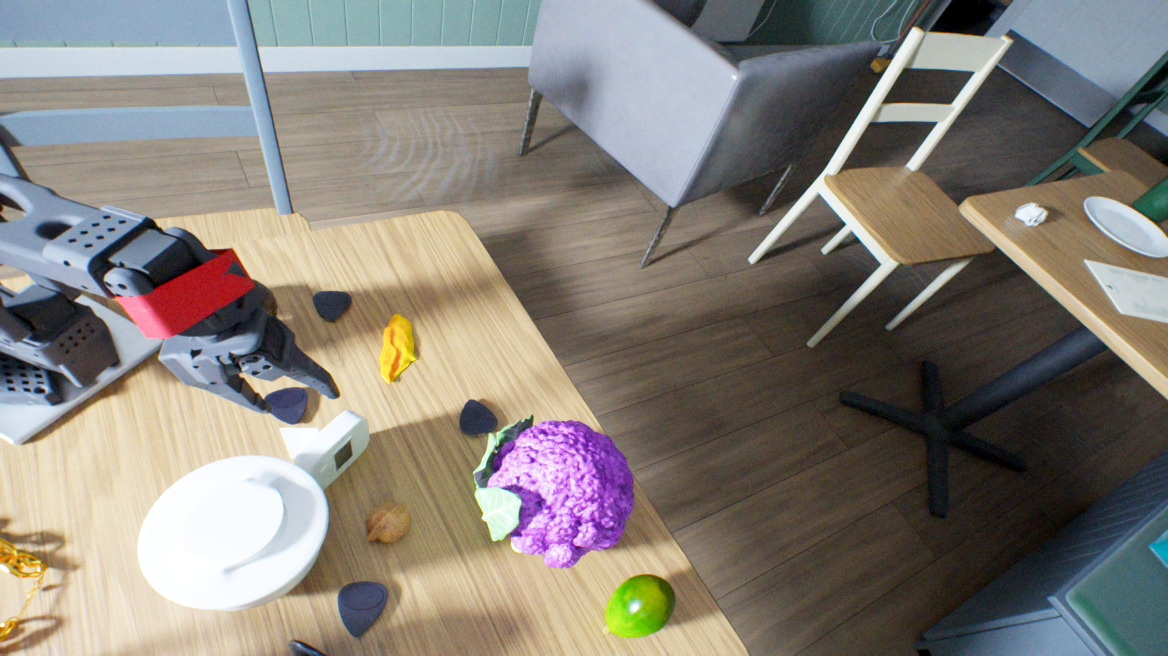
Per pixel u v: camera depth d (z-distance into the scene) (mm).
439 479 585
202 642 460
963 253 1639
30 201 363
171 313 354
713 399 1682
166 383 575
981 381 2022
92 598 459
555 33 1701
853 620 1387
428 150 2027
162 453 535
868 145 2872
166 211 1601
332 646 479
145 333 359
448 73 2340
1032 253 1149
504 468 515
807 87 1603
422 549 541
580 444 519
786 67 1467
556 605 541
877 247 1628
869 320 2069
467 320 711
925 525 1602
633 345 1728
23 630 438
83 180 1594
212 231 1051
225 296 386
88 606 456
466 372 667
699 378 1716
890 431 1777
